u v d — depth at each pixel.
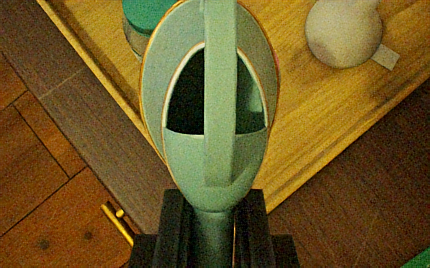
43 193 1.188
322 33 0.399
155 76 0.137
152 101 0.137
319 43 0.406
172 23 0.143
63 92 0.422
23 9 0.426
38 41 0.425
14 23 0.425
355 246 0.417
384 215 0.419
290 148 0.416
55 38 0.425
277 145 0.416
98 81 0.423
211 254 0.142
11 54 0.423
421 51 0.424
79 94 0.422
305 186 0.419
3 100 1.202
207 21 0.097
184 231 0.134
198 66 0.153
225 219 0.145
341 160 0.421
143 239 0.143
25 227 1.182
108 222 1.186
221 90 0.099
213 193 0.120
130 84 0.418
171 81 0.119
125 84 0.418
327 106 0.419
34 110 1.201
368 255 0.416
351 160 0.421
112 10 0.422
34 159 1.193
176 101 0.156
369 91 0.421
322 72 0.421
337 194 0.419
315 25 0.405
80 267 1.178
